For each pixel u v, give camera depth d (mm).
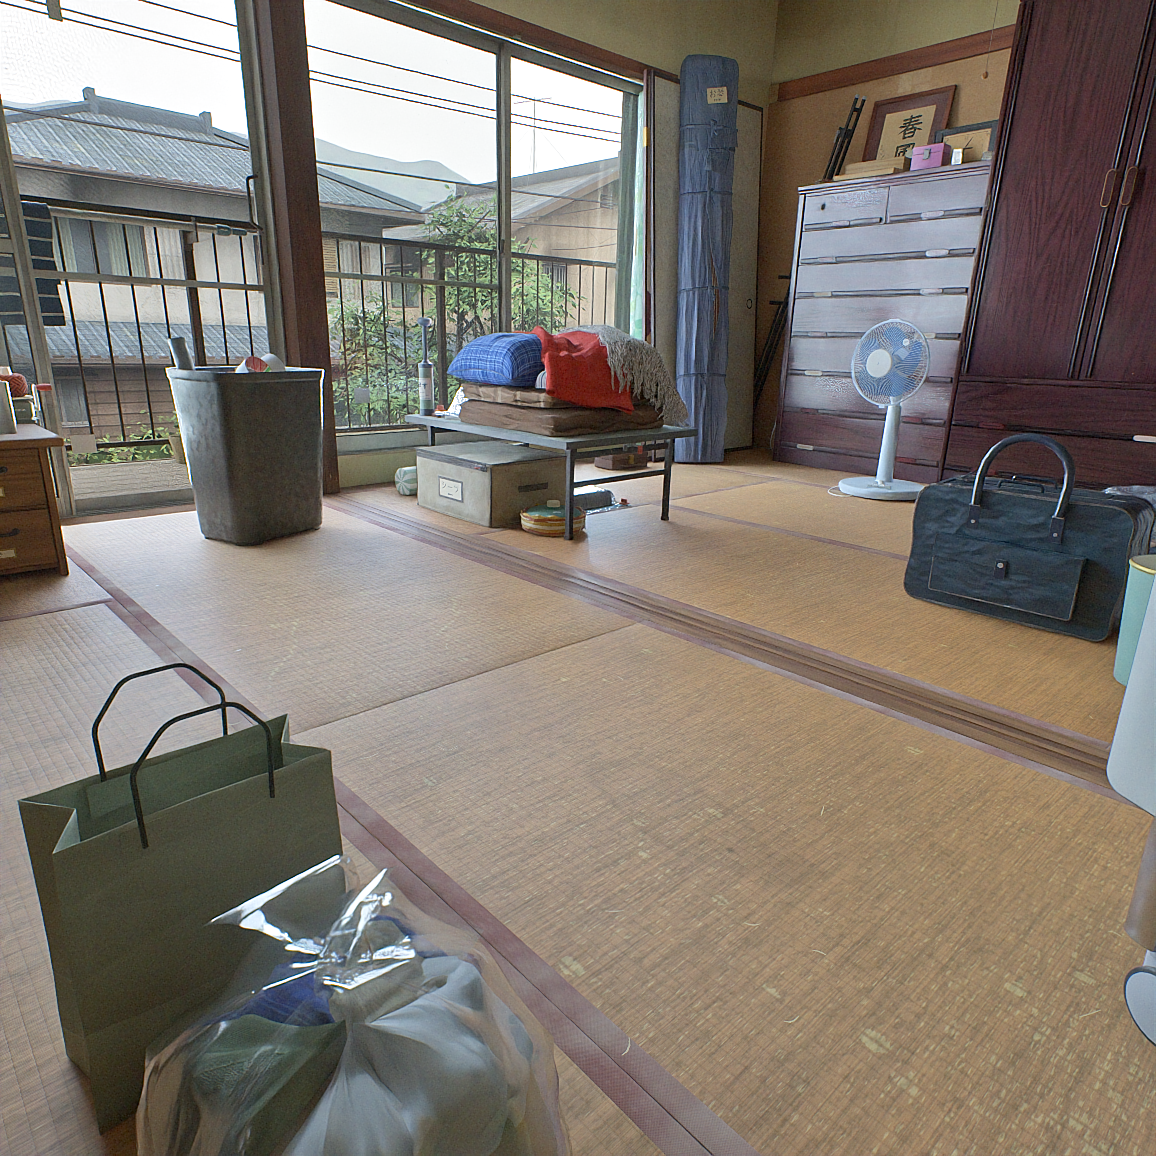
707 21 3863
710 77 3677
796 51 4140
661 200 3795
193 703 1361
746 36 4066
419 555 2284
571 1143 642
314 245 2829
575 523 2536
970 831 1060
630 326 4036
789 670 1550
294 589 1963
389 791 1114
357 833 1019
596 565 2225
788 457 4114
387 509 2852
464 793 1113
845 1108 677
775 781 1164
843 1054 727
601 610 1863
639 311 4040
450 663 1546
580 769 1182
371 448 3317
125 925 618
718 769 1192
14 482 1910
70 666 1497
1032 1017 774
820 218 3753
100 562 2142
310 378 2381
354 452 3246
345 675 1482
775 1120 665
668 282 3916
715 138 3720
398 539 2453
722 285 3883
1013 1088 701
